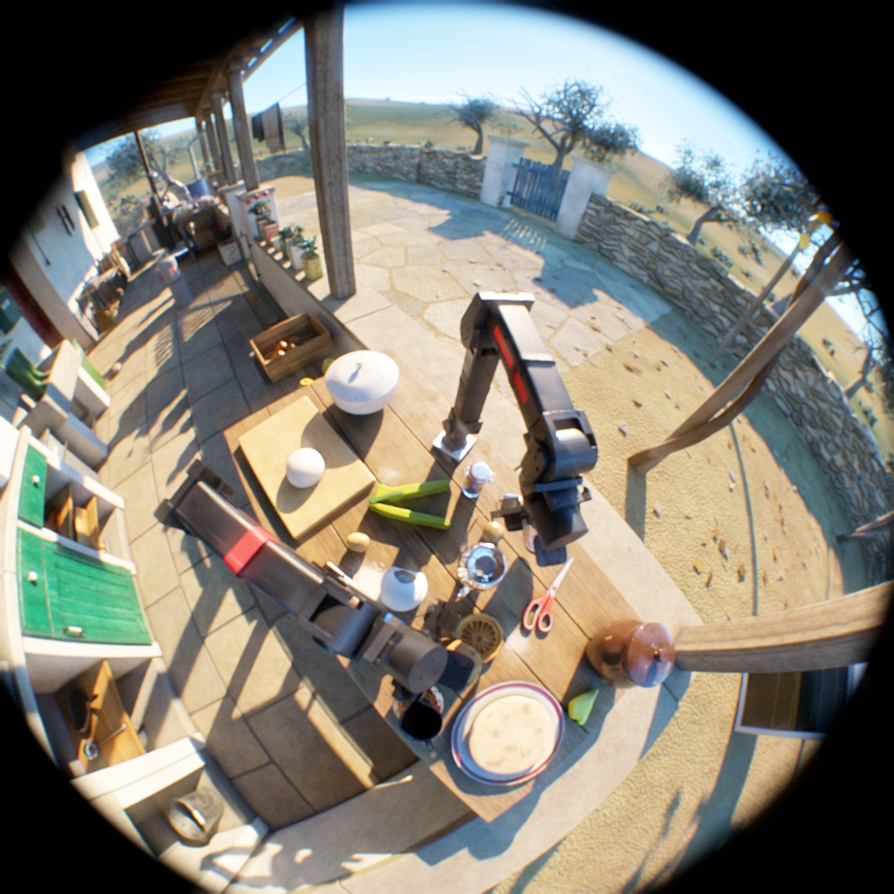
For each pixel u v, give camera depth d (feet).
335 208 3.116
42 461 2.263
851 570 4.547
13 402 2.548
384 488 2.245
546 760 1.385
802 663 0.836
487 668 1.776
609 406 6.621
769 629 1.240
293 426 2.499
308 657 3.726
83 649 1.804
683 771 2.647
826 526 5.525
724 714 3.118
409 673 0.844
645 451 5.204
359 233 10.950
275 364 4.116
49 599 1.615
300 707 3.334
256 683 3.405
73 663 1.635
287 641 3.799
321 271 4.801
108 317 6.989
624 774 1.615
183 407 5.686
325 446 2.425
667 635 1.376
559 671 1.768
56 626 1.533
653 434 6.356
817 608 0.894
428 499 2.350
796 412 7.658
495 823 1.445
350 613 0.899
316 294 4.583
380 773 2.945
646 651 1.323
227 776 2.496
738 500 5.663
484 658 1.760
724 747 2.715
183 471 4.933
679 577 4.641
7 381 2.335
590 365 7.318
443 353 3.943
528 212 15.816
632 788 2.659
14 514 1.460
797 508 5.771
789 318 1.897
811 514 5.719
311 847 1.616
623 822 2.286
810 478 6.620
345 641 0.870
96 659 1.979
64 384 3.473
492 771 1.300
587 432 0.999
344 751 3.074
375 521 2.233
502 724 1.473
